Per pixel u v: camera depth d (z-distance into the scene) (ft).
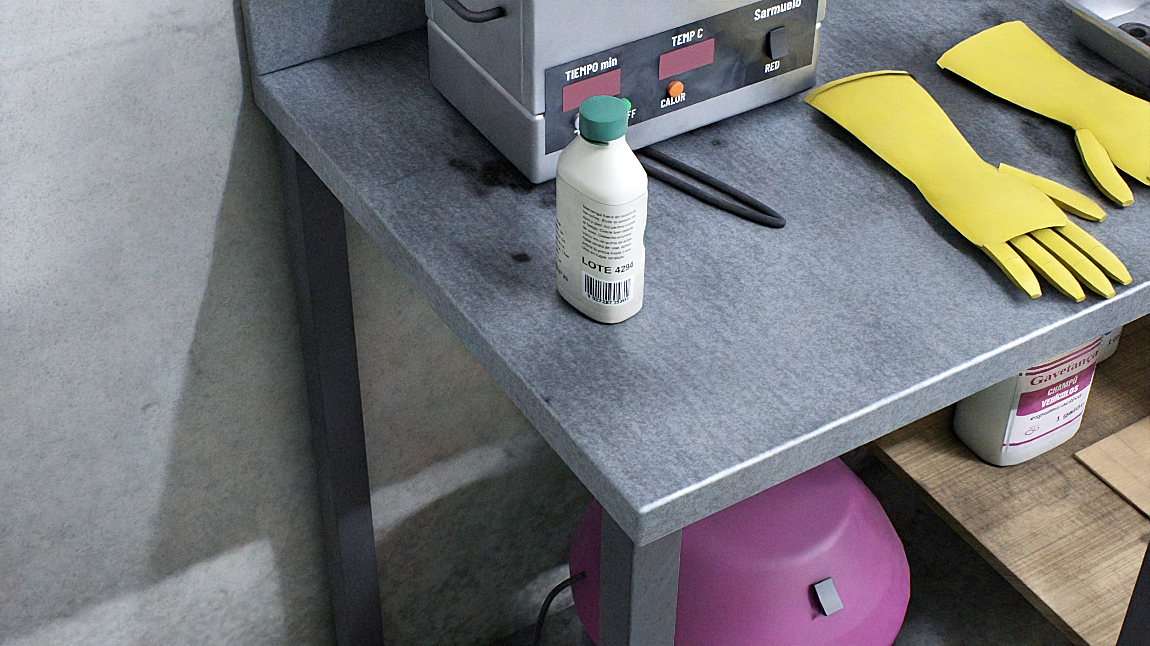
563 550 6.908
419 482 6.219
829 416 3.804
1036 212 4.258
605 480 3.677
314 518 6.031
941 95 4.781
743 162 4.529
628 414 3.802
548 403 3.828
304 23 4.792
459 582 6.667
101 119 4.698
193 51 4.732
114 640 5.842
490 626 6.933
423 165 4.502
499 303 4.084
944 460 6.788
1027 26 5.064
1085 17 4.872
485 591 6.786
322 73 4.830
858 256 4.234
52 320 4.980
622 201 3.803
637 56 4.308
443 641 6.822
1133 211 4.386
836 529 5.405
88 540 5.527
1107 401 7.055
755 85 4.596
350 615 6.113
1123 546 6.456
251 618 6.147
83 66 4.580
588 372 3.904
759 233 4.299
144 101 4.738
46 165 4.687
